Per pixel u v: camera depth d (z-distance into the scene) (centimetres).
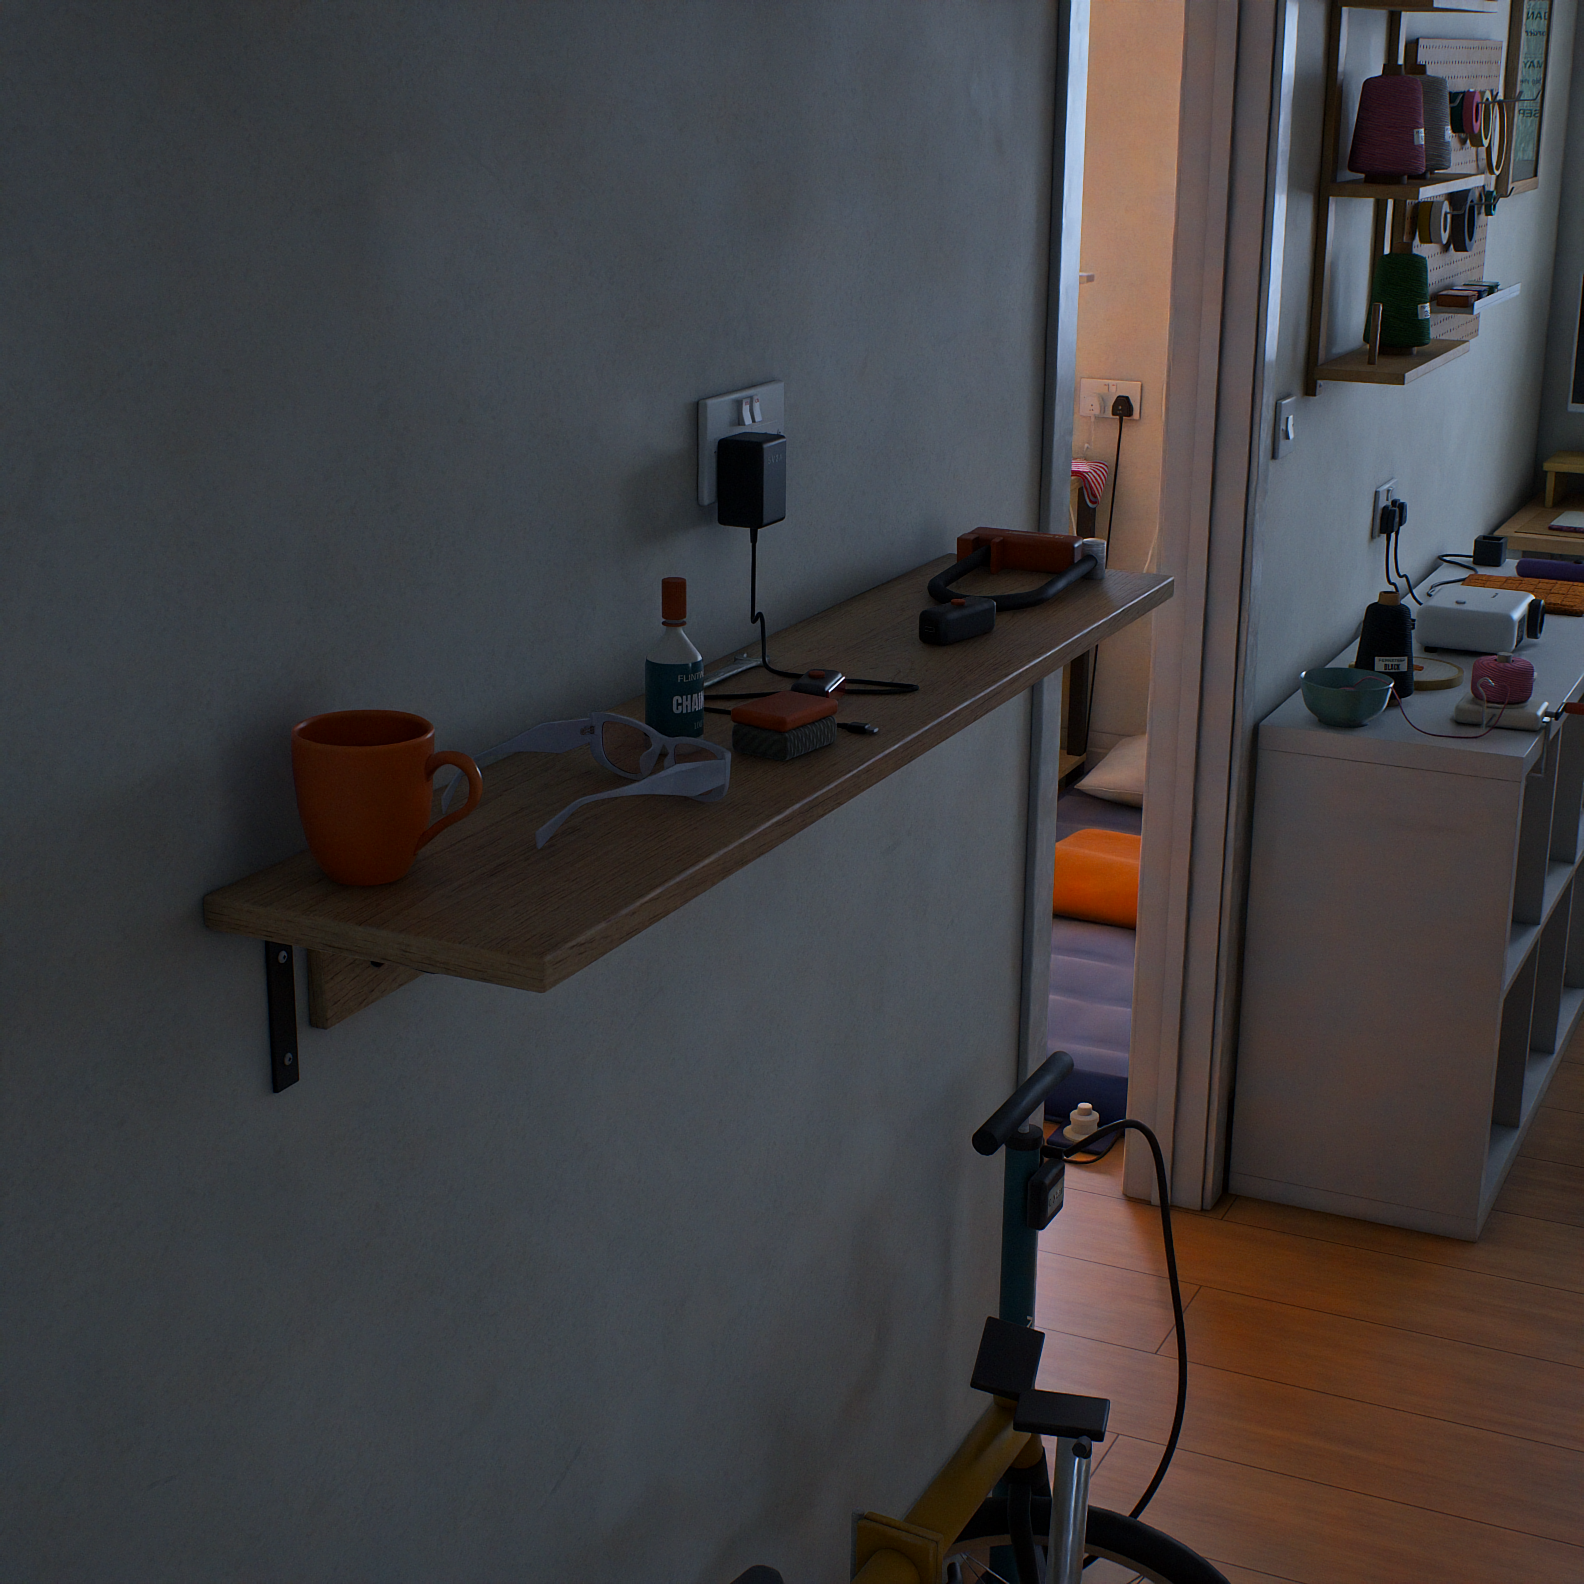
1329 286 378.5
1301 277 369.3
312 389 154.2
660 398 195.0
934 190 239.0
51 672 136.2
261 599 152.4
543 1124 193.5
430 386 165.9
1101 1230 382.7
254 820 154.7
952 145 241.5
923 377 242.7
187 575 145.6
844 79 217.5
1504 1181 400.5
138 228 137.7
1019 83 255.4
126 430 139.1
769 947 227.7
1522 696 371.1
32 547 133.5
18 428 131.4
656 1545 222.8
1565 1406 333.9
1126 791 551.7
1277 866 377.8
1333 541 410.8
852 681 202.1
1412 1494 313.3
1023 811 287.0
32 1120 139.7
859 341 227.8
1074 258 273.5
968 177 246.3
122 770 142.7
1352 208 392.5
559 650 186.0
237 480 148.7
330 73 151.5
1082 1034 432.2
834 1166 249.1
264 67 145.7
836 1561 264.6
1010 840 284.2
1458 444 499.7
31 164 129.6
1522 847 398.9
